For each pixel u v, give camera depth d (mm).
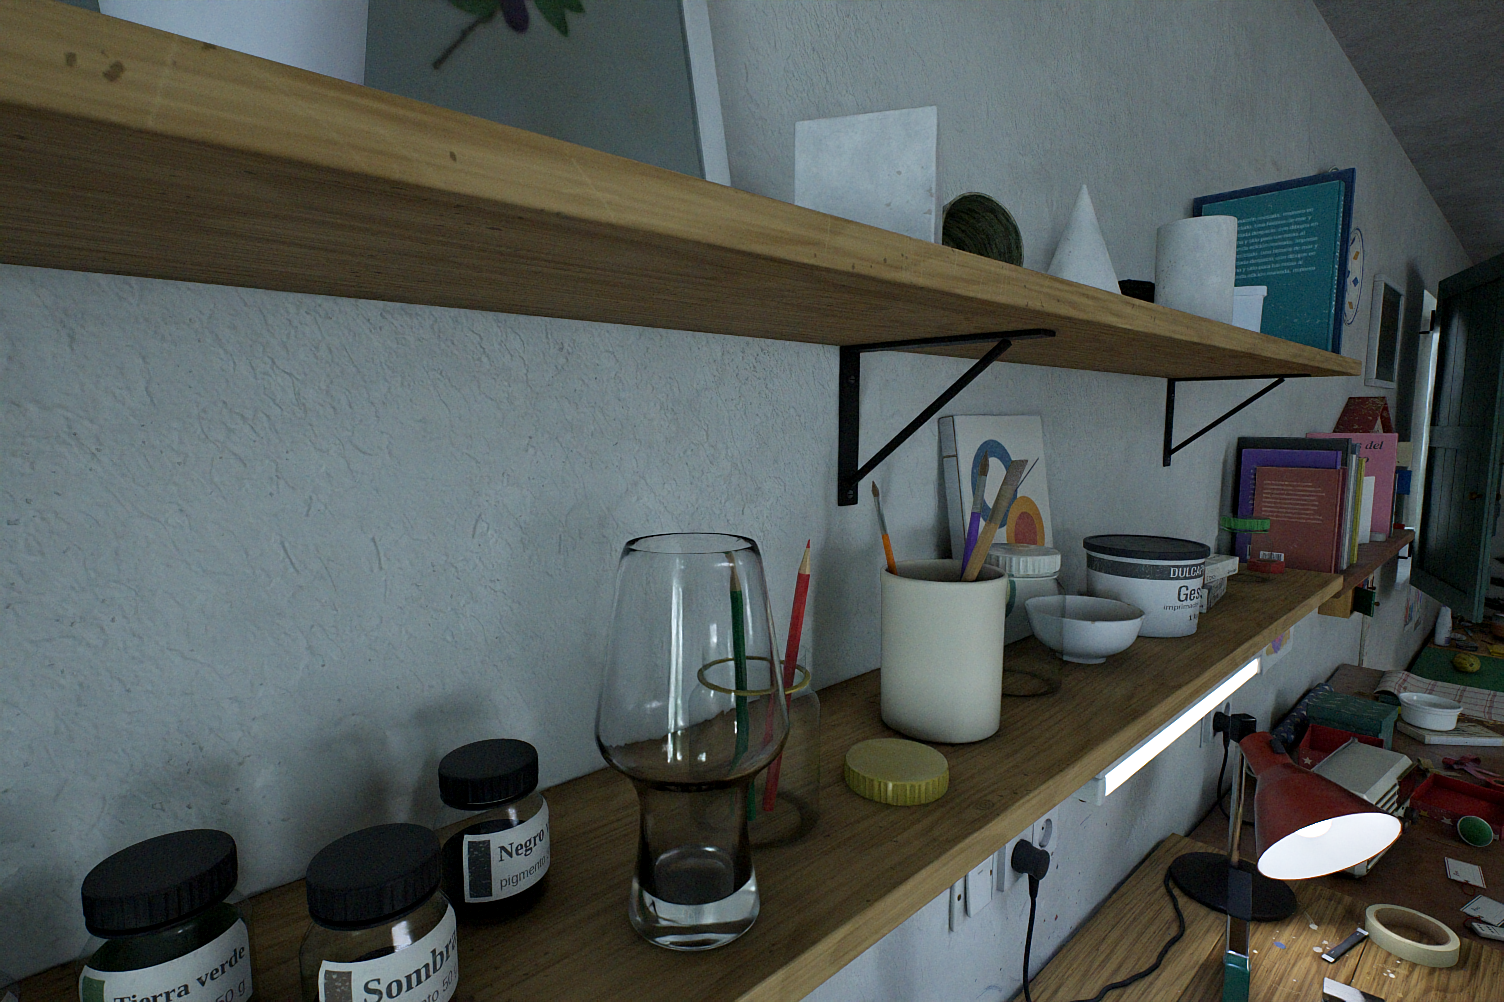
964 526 753
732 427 578
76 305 320
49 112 153
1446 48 1791
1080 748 548
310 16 220
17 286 308
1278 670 1863
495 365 447
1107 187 989
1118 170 1008
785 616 635
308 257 291
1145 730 614
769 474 609
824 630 671
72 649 328
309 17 220
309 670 392
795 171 410
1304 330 1083
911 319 476
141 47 161
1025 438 845
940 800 474
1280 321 1102
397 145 196
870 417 691
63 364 319
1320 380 1920
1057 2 862
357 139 190
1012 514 814
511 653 469
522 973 327
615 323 494
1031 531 840
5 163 184
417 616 428
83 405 324
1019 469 486
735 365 575
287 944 345
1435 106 2125
